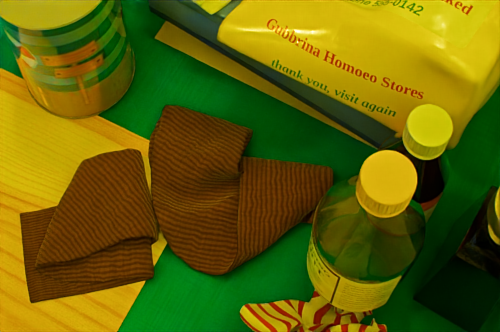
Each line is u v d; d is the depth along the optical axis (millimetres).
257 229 716
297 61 671
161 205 733
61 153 772
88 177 737
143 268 718
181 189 743
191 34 805
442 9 616
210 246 728
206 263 723
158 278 725
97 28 675
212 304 714
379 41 627
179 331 707
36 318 717
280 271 721
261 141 765
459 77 602
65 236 719
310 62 665
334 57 652
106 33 692
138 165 743
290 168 735
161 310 715
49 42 664
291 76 686
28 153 774
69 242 718
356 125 746
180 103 784
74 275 722
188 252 725
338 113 749
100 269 721
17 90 798
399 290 708
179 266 728
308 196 721
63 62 692
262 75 782
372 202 494
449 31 609
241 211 725
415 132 574
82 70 710
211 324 708
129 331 710
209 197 743
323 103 752
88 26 664
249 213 723
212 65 795
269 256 726
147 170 761
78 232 723
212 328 706
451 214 729
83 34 668
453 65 601
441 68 609
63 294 720
